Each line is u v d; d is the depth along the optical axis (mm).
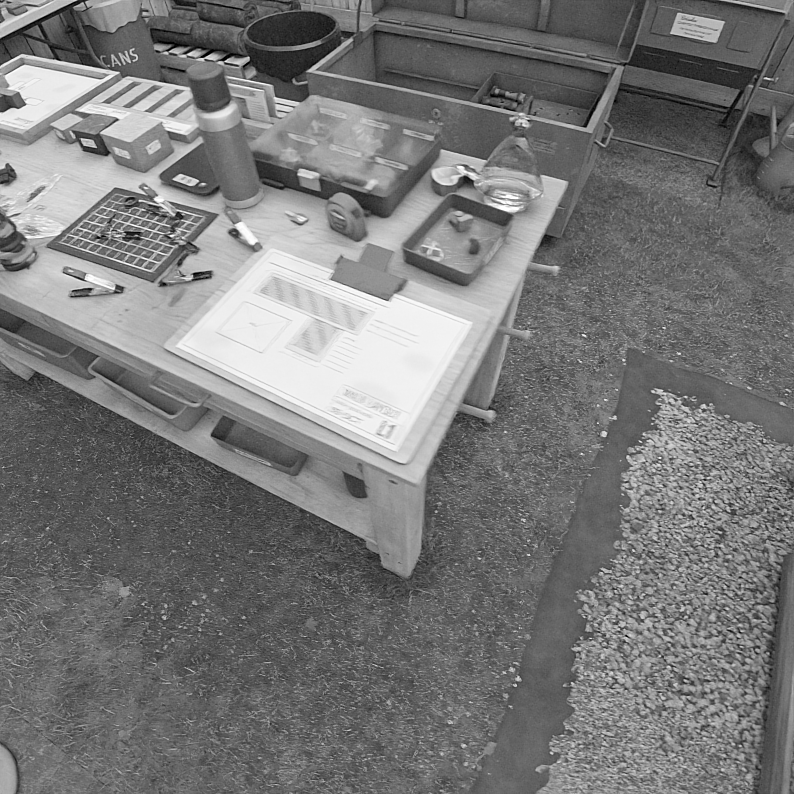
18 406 1800
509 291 892
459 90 2401
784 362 1821
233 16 3031
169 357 828
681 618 1351
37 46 2747
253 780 1168
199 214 1037
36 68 1478
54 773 1180
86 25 2645
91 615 1387
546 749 1188
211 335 843
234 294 895
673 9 2032
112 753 1199
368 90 1972
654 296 2021
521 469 1611
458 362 799
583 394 1763
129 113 1256
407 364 797
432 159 1096
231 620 1377
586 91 2134
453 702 1254
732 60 2076
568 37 2115
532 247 956
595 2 1970
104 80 1354
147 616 1387
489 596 1394
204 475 1626
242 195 1018
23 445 1706
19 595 1420
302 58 2167
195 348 828
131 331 863
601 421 1700
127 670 1307
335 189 1015
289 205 1049
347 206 930
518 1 2096
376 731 1222
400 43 2347
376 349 816
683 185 2457
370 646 1333
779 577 1399
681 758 1168
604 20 2009
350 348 819
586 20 2039
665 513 1520
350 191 999
